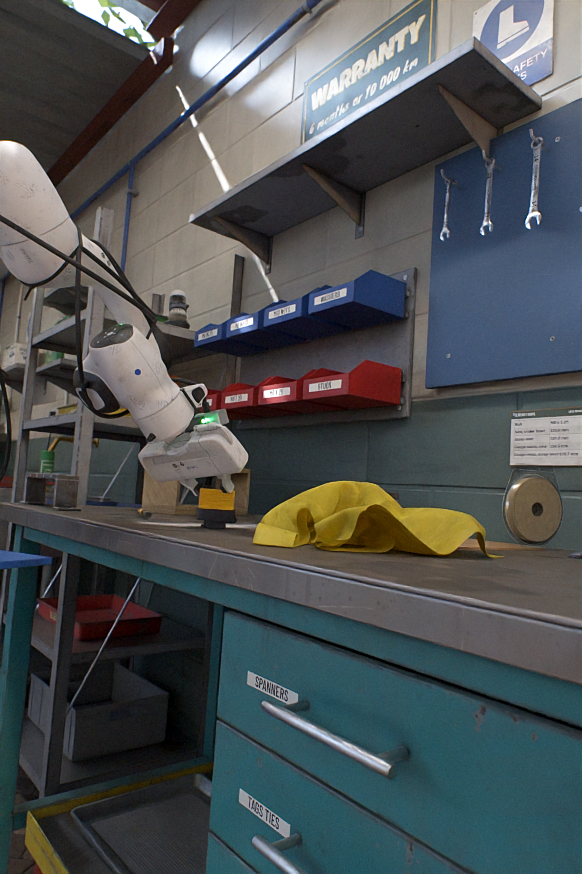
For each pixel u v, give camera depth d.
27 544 1.442
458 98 1.199
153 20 2.587
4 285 4.524
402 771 0.515
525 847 0.427
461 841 0.466
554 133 1.155
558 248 1.124
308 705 0.611
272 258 1.894
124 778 1.613
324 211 1.712
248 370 1.908
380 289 1.358
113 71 2.839
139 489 2.398
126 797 1.429
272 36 1.950
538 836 0.421
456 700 0.482
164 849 1.260
